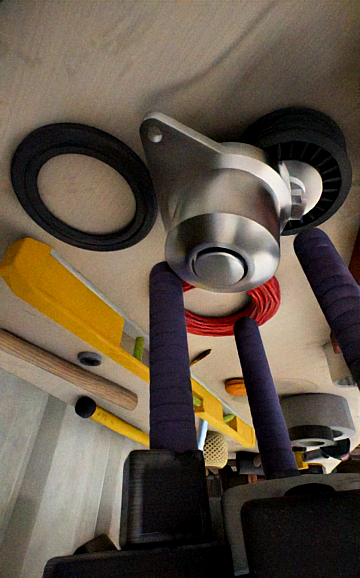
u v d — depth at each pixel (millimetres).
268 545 58
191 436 101
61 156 167
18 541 508
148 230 200
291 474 138
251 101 141
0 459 475
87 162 170
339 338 112
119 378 443
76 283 243
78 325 236
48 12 120
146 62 131
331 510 59
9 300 288
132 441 942
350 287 118
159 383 112
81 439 683
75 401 550
